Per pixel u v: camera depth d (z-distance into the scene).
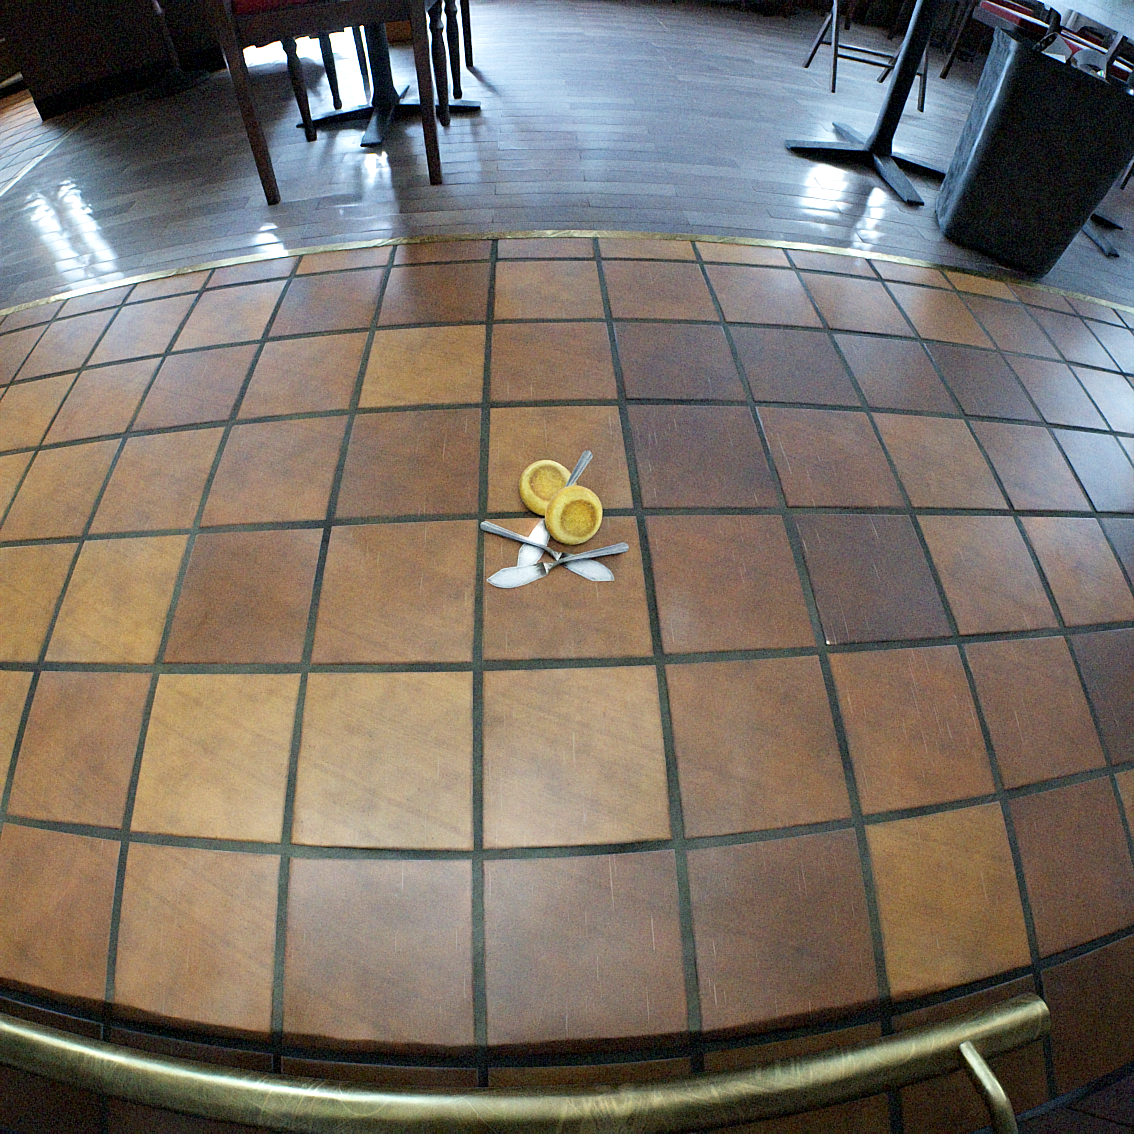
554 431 0.815
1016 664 0.650
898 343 0.955
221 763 0.582
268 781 0.576
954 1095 0.418
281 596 0.683
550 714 0.621
